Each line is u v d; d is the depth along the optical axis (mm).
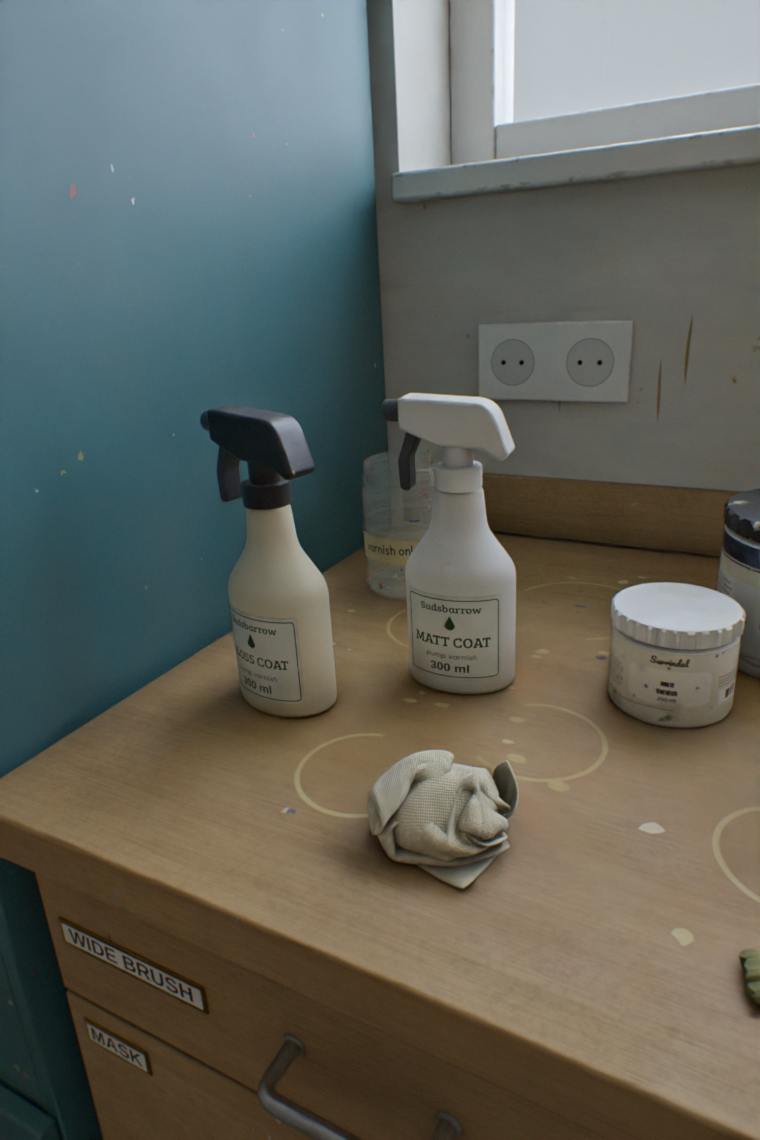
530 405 871
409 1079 399
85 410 545
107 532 576
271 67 674
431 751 439
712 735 512
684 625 501
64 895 510
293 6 690
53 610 543
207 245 631
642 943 360
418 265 878
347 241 813
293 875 411
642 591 556
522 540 895
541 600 732
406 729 537
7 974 570
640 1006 330
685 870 401
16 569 512
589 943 361
